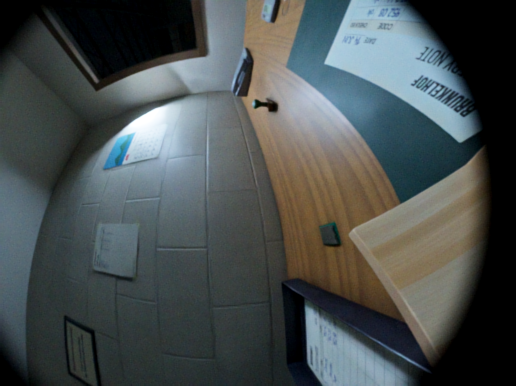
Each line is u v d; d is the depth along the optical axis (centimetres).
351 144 10.5
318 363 10.5
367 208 9.4
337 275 13.1
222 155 47.1
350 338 7.6
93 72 41.1
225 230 36.3
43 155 40.3
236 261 32.8
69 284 28.2
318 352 11.5
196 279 31.2
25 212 30.6
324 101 12.8
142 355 20.9
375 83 5.4
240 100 65.4
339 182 13.5
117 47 143.5
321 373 9.0
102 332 22.5
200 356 21.8
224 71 59.0
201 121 57.1
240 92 50.5
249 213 37.9
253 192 40.5
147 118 64.0
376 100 6.0
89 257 33.1
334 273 13.8
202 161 46.4
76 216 40.2
